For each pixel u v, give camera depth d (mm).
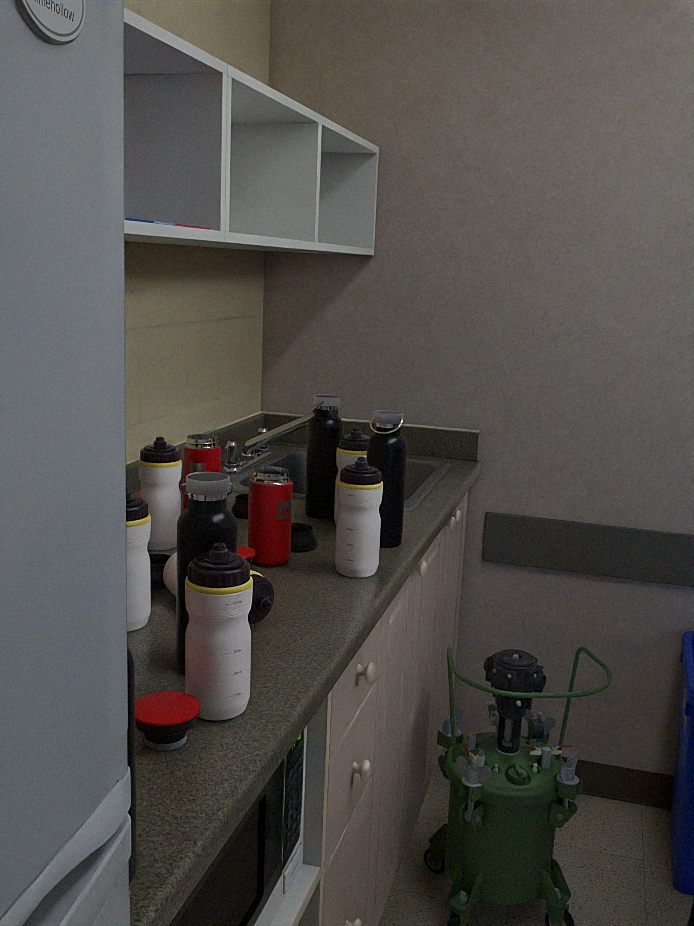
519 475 2452
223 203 1489
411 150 2369
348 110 2394
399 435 1641
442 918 2047
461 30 2280
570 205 2288
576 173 2270
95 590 522
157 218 1515
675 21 2147
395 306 2458
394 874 1945
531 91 2263
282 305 2544
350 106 2390
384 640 1605
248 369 2501
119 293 526
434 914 2058
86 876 546
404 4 2306
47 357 445
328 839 1354
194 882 784
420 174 2374
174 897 746
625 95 2206
